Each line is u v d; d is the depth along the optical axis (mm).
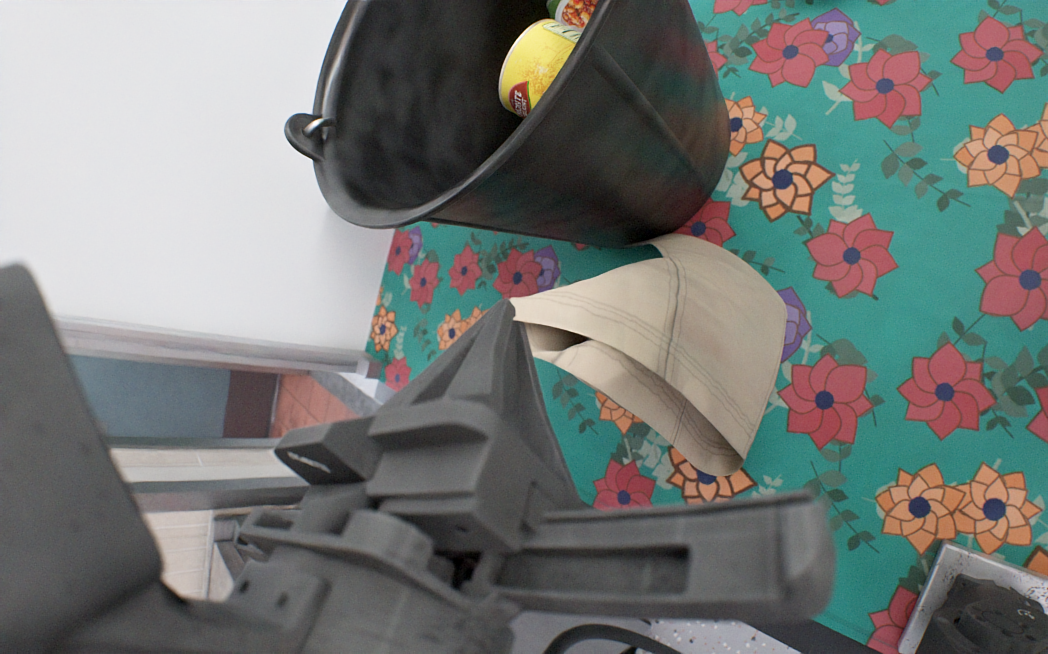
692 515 72
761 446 349
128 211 489
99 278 481
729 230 394
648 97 259
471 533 80
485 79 471
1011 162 249
